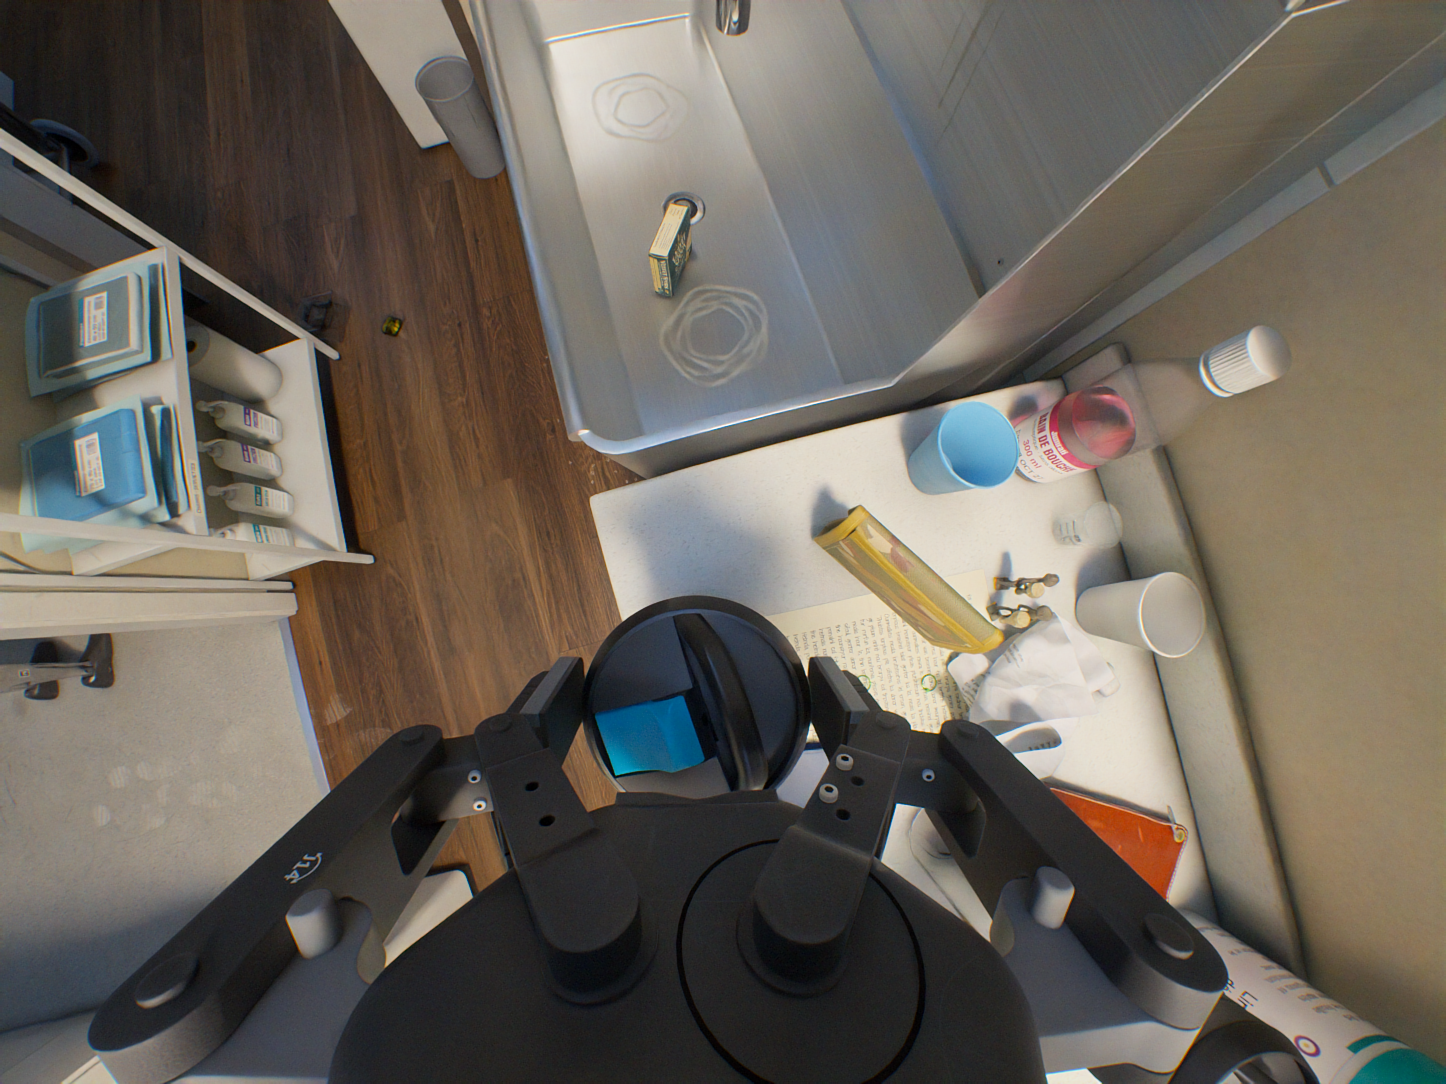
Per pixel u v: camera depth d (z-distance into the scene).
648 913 0.051
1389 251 0.182
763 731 0.130
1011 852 0.066
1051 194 0.295
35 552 0.652
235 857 1.108
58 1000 1.034
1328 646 0.249
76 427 0.649
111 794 1.099
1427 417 0.186
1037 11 0.254
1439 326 0.174
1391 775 0.229
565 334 0.365
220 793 1.122
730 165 0.704
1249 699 0.305
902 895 0.054
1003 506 0.373
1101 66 0.233
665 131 0.704
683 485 0.360
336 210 1.292
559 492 1.252
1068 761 0.357
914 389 0.415
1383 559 0.215
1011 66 0.286
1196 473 0.305
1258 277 0.235
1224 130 0.154
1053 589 0.369
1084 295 0.285
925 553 0.366
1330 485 0.230
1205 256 0.253
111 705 1.122
